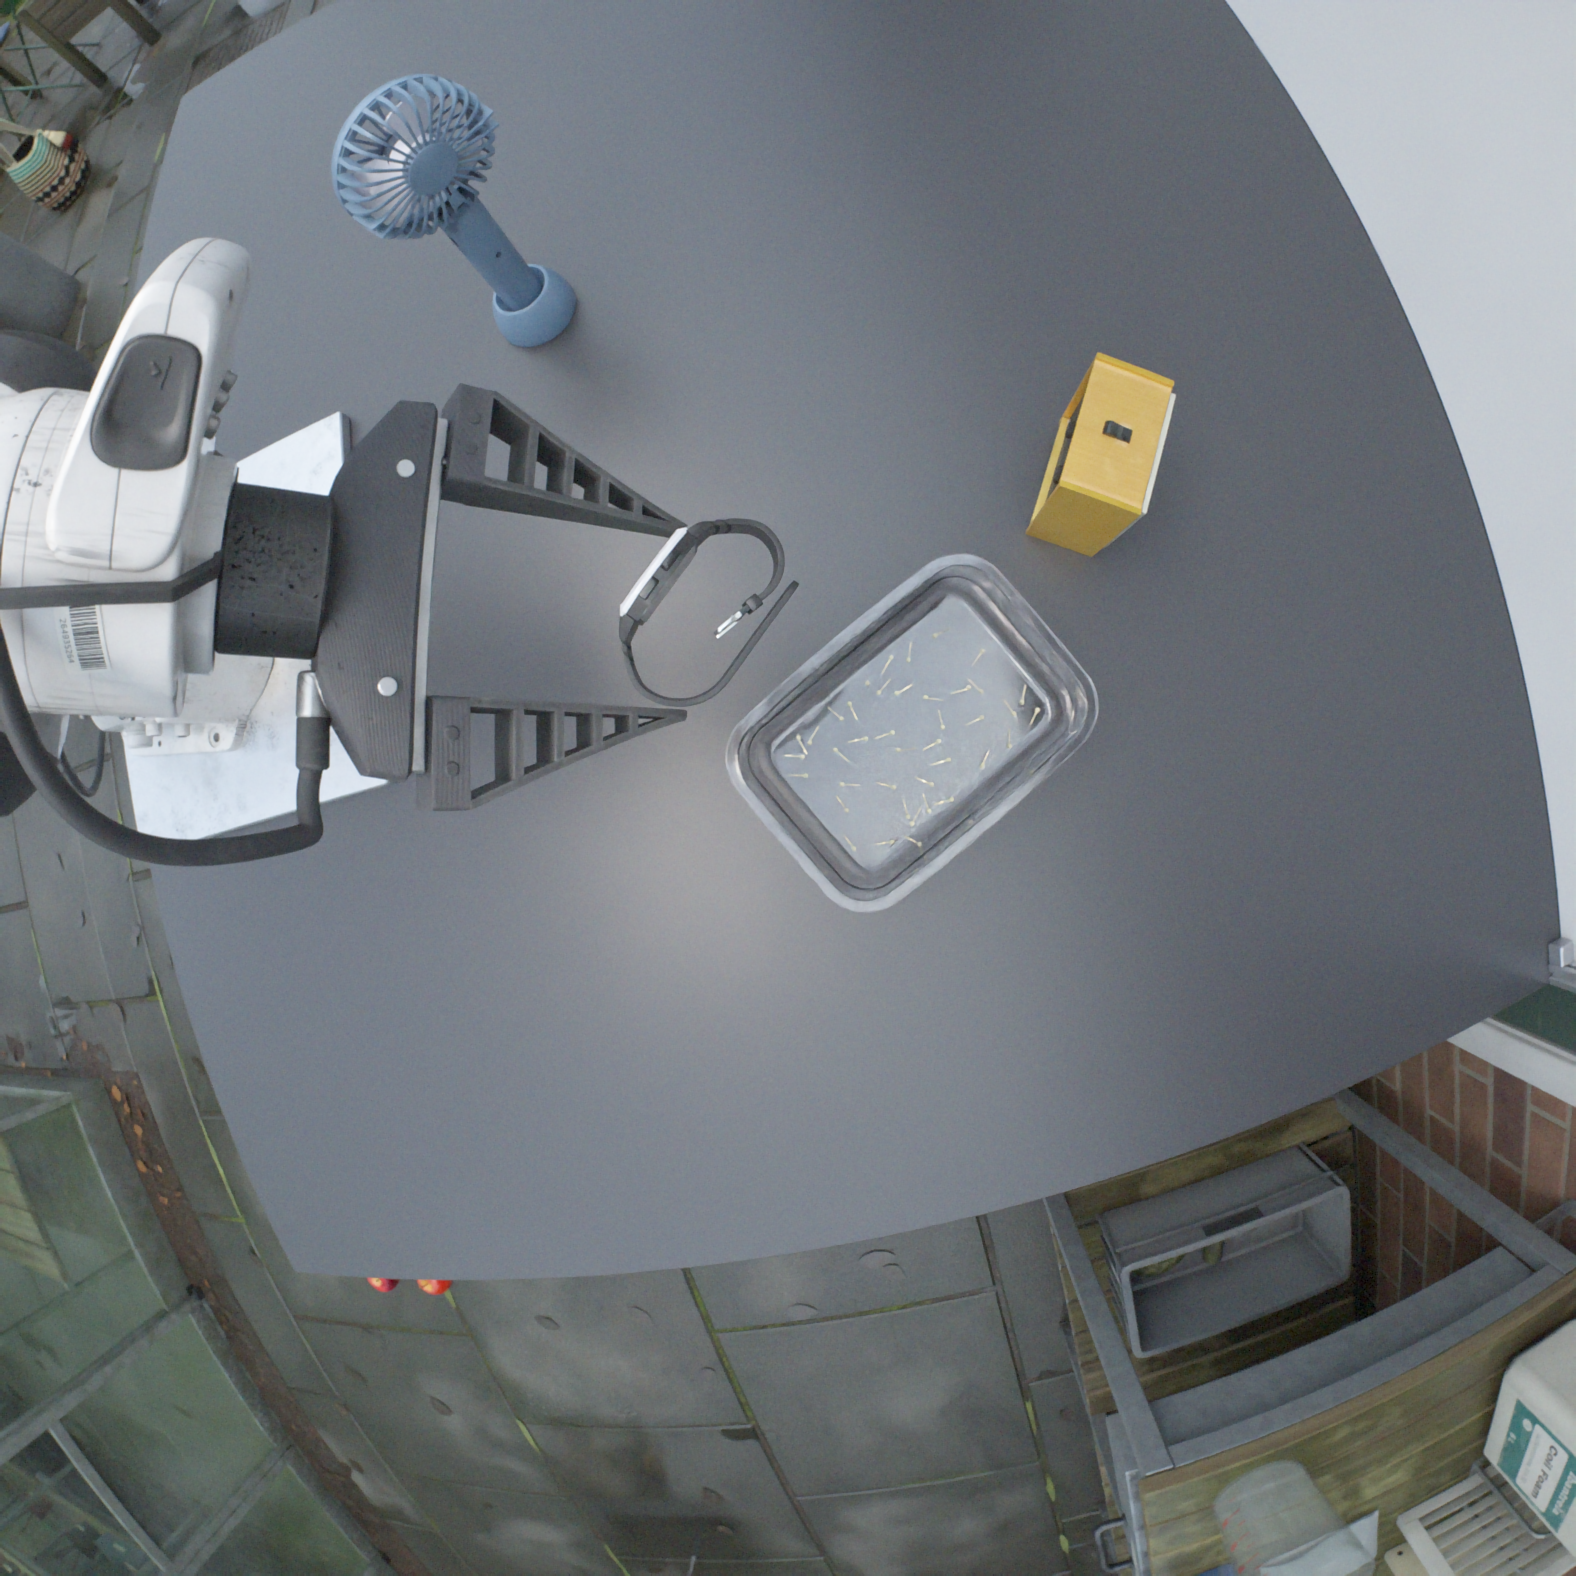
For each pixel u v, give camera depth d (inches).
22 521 3.94
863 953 19.72
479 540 20.18
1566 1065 23.42
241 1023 19.53
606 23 21.04
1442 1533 16.27
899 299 20.47
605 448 20.28
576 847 19.83
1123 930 19.74
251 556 6.15
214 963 19.62
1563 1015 24.19
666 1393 48.53
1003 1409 48.48
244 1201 48.96
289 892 19.74
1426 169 16.80
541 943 19.71
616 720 10.51
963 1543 47.59
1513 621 20.00
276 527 6.37
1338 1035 19.59
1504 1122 27.99
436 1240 19.26
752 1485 48.02
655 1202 19.38
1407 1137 32.71
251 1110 19.40
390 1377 48.22
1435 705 20.00
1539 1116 25.44
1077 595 20.11
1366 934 19.72
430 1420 48.01
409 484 7.78
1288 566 20.16
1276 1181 36.35
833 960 19.71
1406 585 20.15
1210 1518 17.36
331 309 20.54
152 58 54.64
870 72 20.87
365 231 20.67
